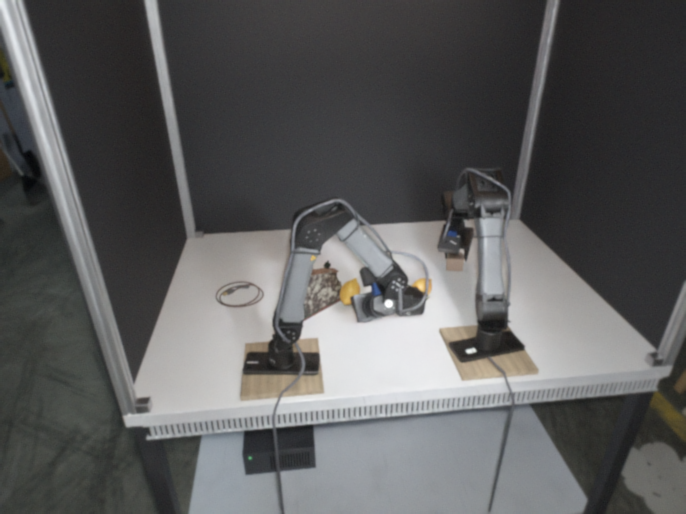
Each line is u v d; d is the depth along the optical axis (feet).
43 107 2.503
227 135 5.658
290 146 5.807
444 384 3.832
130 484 6.342
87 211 3.171
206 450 5.890
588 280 5.088
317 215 3.441
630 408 4.310
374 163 6.033
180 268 5.461
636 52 4.197
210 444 5.968
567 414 7.339
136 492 6.240
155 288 4.594
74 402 7.614
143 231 4.333
